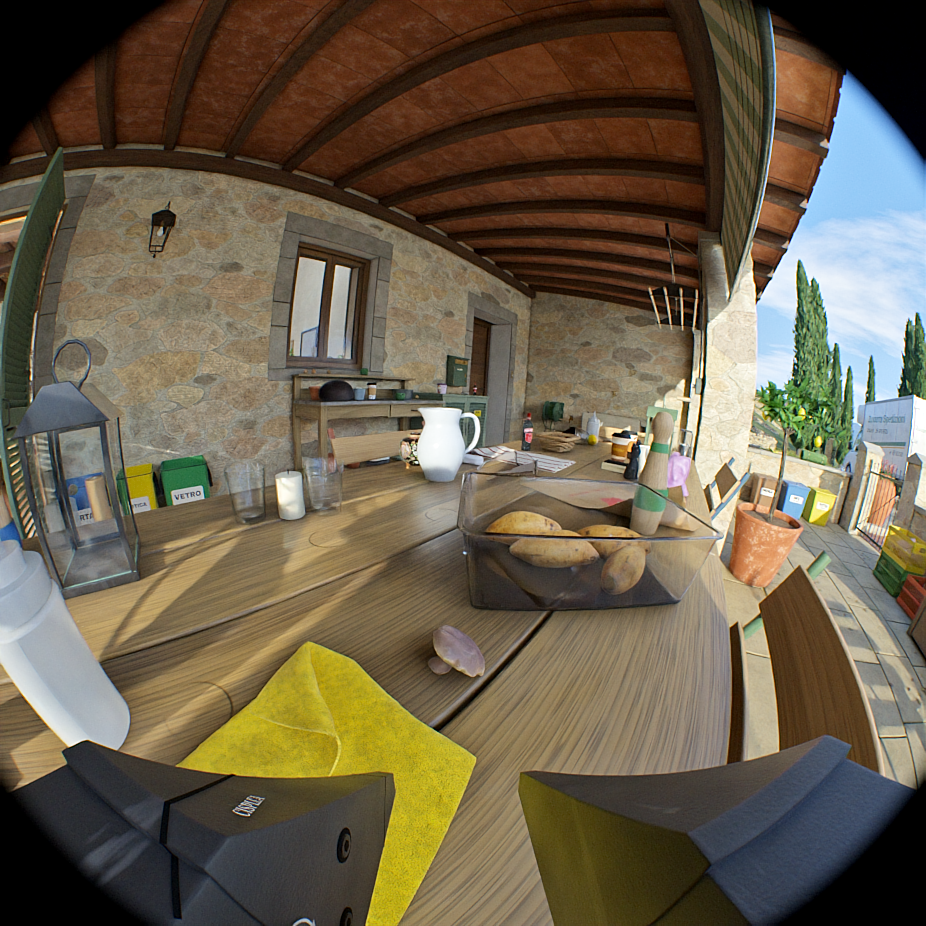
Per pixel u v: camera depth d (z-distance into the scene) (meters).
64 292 0.676
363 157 1.611
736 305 1.269
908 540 0.665
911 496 0.810
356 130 1.233
